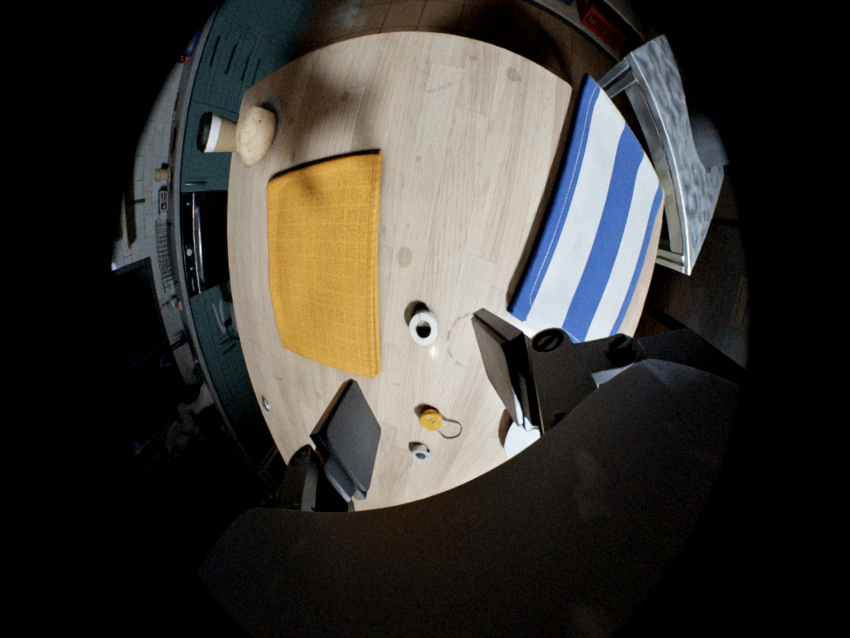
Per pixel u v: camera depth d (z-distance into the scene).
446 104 0.153
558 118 0.135
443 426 0.285
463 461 0.313
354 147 0.178
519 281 0.203
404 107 0.158
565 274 0.185
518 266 0.199
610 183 0.136
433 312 0.229
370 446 0.073
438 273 0.214
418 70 0.140
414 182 0.186
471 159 0.172
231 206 0.212
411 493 0.385
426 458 0.302
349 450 0.058
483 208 0.186
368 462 0.066
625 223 0.145
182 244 0.359
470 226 0.194
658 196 0.107
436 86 0.146
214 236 0.623
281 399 0.350
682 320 0.450
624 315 0.183
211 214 0.550
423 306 0.228
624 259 0.160
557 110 0.131
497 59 0.122
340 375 0.281
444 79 0.142
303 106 0.156
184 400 1.405
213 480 0.658
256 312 0.278
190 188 0.321
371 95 0.154
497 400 0.258
